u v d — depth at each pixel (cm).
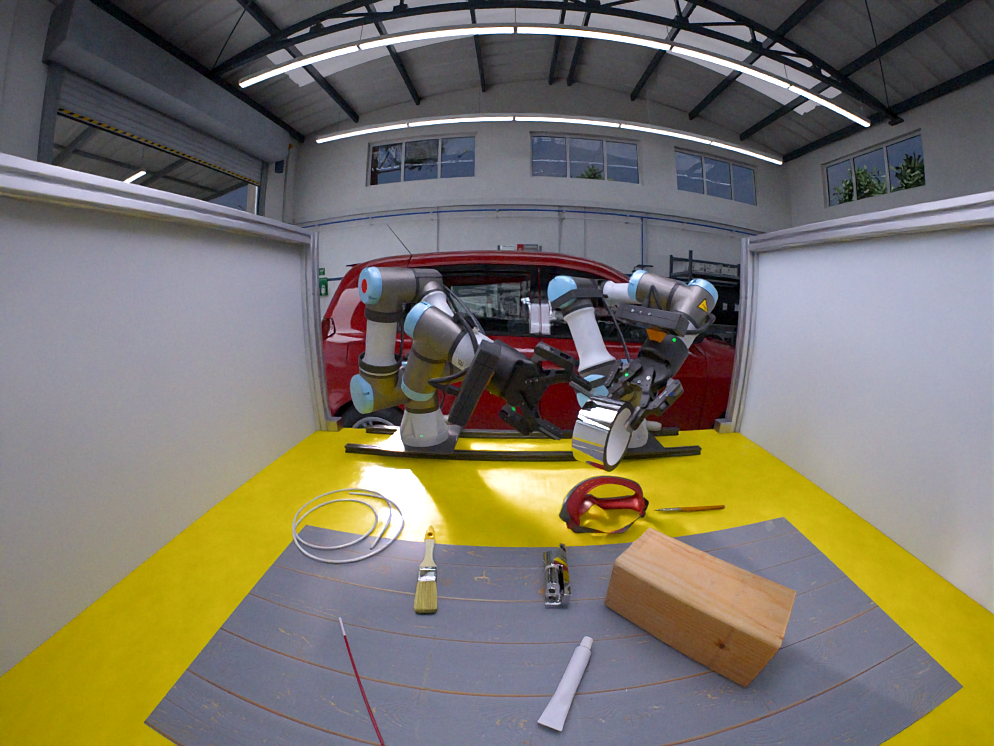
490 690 23.8
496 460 75.7
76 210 19.5
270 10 165.2
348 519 51.4
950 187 141.5
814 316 55.5
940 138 134.9
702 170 426.6
